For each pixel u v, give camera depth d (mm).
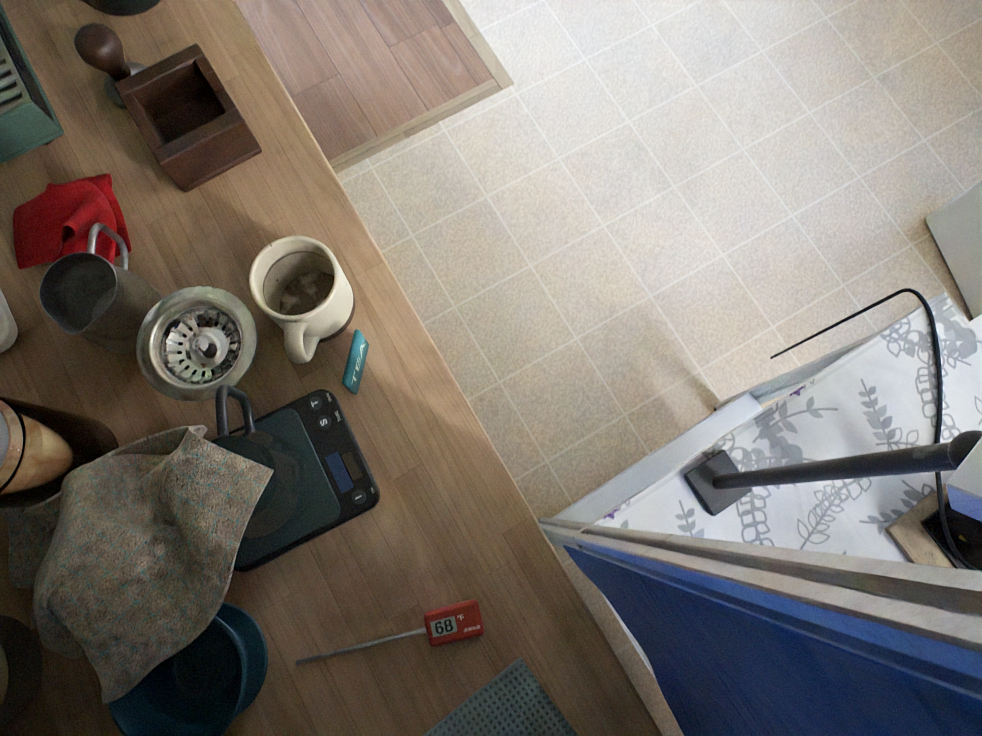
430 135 1758
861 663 179
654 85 1802
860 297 1673
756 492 792
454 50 1817
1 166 728
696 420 1596
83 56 673
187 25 772
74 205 699
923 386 825
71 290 646
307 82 1788
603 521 782
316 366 683
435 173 1733
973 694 168
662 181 1737
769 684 287
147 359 604
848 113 1791
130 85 678
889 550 779
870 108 1795
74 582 507
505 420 1589
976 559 737
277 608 629
